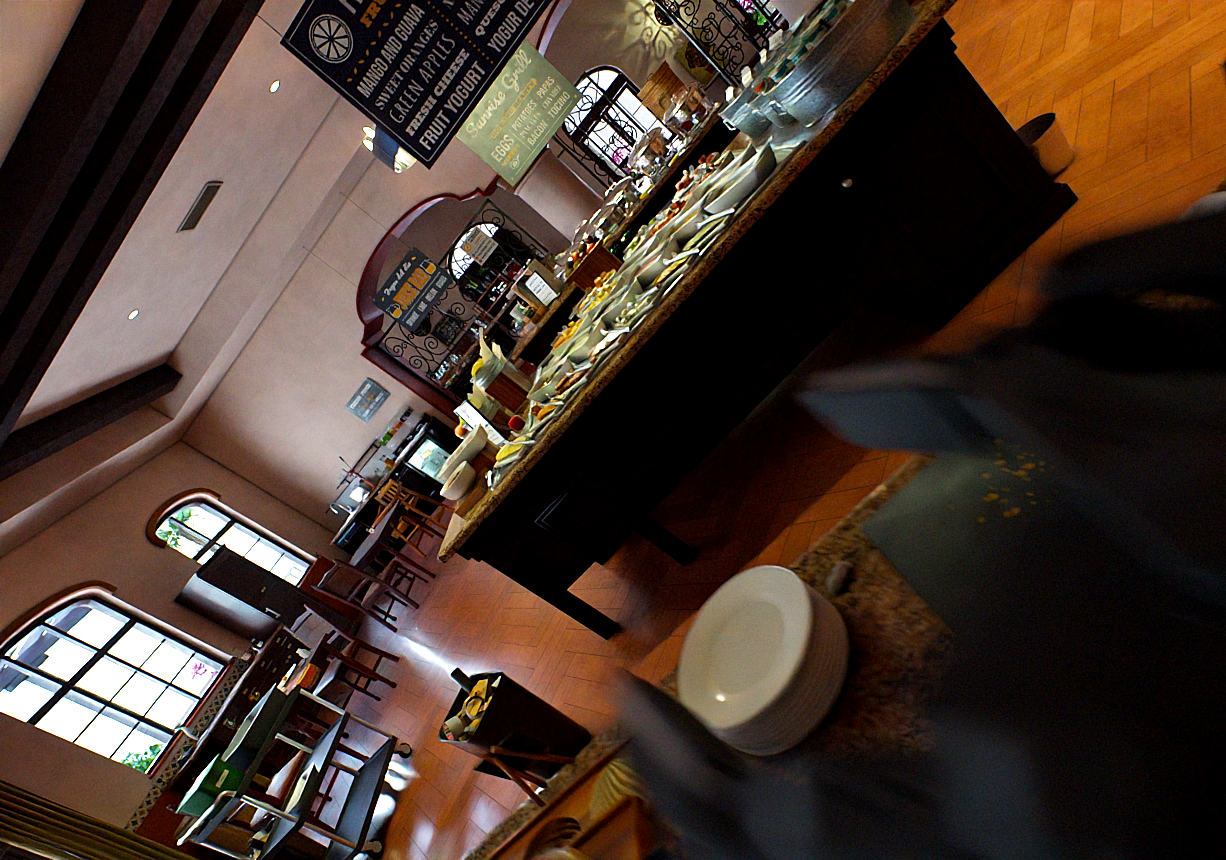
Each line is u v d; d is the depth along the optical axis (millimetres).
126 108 3979
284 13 5099
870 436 146
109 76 3577
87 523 7493
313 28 2691
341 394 9386
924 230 2364
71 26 3450
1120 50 2744
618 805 627
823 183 2264
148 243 5748
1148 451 69
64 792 5496
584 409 2480
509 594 4564
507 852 878
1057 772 55
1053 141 2461
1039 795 55
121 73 3641
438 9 2693
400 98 2814
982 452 122
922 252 2386
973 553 622
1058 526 78
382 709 5258
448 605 5681
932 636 612
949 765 65
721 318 2447
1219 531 56
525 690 2520
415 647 5665
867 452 2376
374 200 8368
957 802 62
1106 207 2191
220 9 4175
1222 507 57
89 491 7537
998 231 2383
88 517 7558
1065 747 55
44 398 6069
